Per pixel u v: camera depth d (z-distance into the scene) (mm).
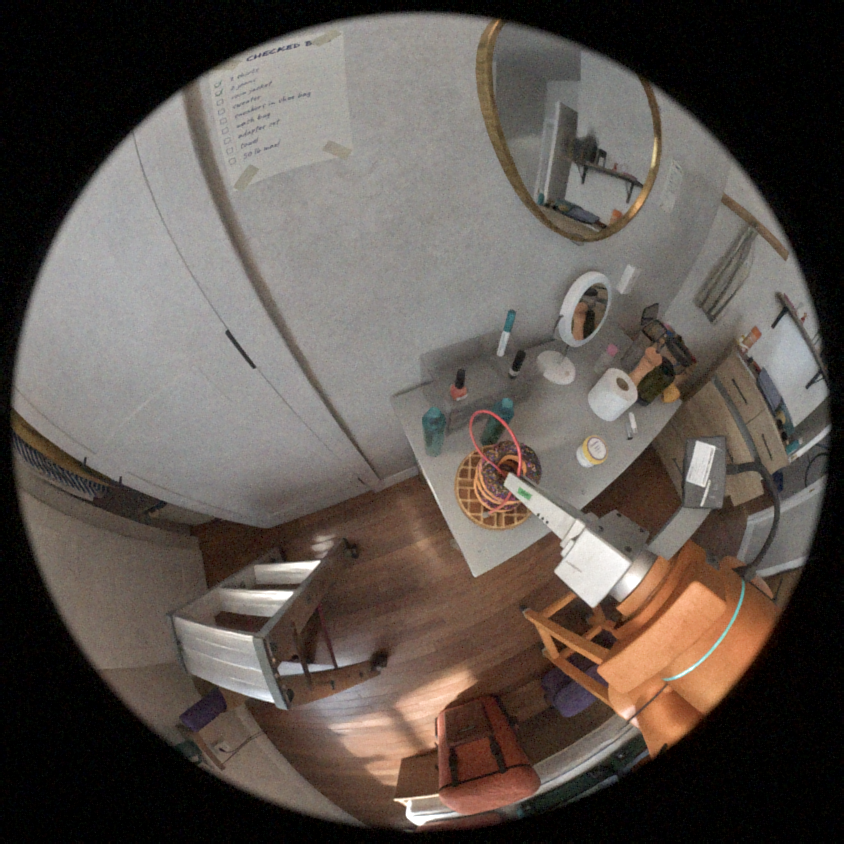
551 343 670
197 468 475
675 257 506
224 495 645
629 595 98
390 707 610
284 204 179
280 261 240
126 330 154
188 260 152
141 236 86
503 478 440
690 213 266
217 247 165
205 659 227
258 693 213
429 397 583
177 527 958
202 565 927
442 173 212
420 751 411
